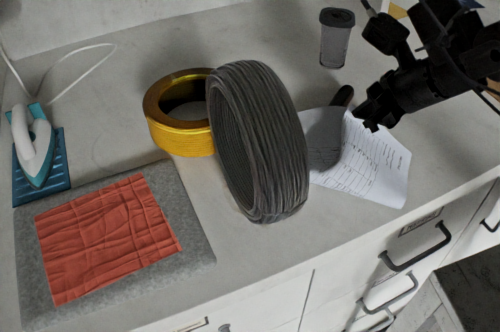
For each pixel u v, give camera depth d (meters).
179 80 0.642
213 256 0.465
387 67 0.773
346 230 0.502
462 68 0.396
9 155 0.589
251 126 0.375
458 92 0.419
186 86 0.657
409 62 0.462
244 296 0.462
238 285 0.447
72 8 0.789
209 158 0.589
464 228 0.760
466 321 0.410
